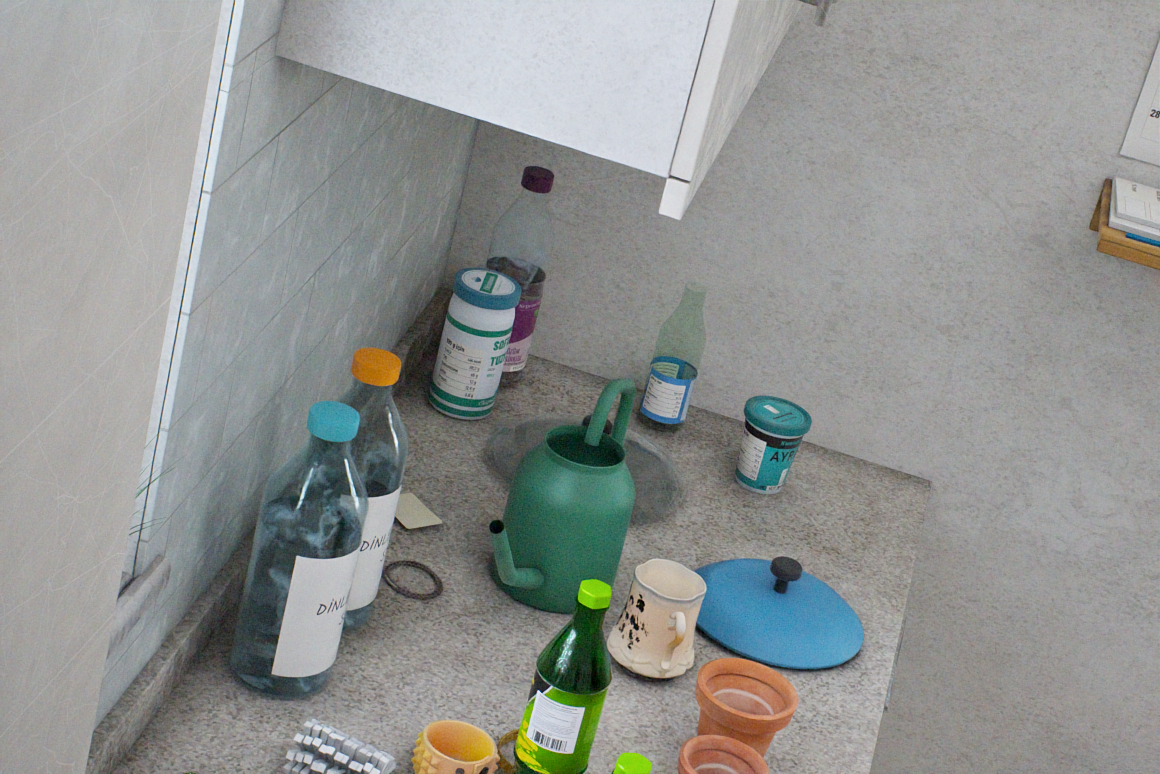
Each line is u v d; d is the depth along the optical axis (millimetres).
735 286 2797
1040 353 2766
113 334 560
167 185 565
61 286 515
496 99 1849
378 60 1853
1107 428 2787
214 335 1936
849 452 2852
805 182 2735
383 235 2446
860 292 2774
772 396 2724
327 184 2151
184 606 2112
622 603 2425
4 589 540
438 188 2651
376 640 2256
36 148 477
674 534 2576
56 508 558
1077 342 2754
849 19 2656
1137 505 2817
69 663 607
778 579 2449
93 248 528
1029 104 2658
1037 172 2686
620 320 2837
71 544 578
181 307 1852
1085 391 2774
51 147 485
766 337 2814
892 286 2765
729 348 2827
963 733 2970
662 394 2756
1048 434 2802
